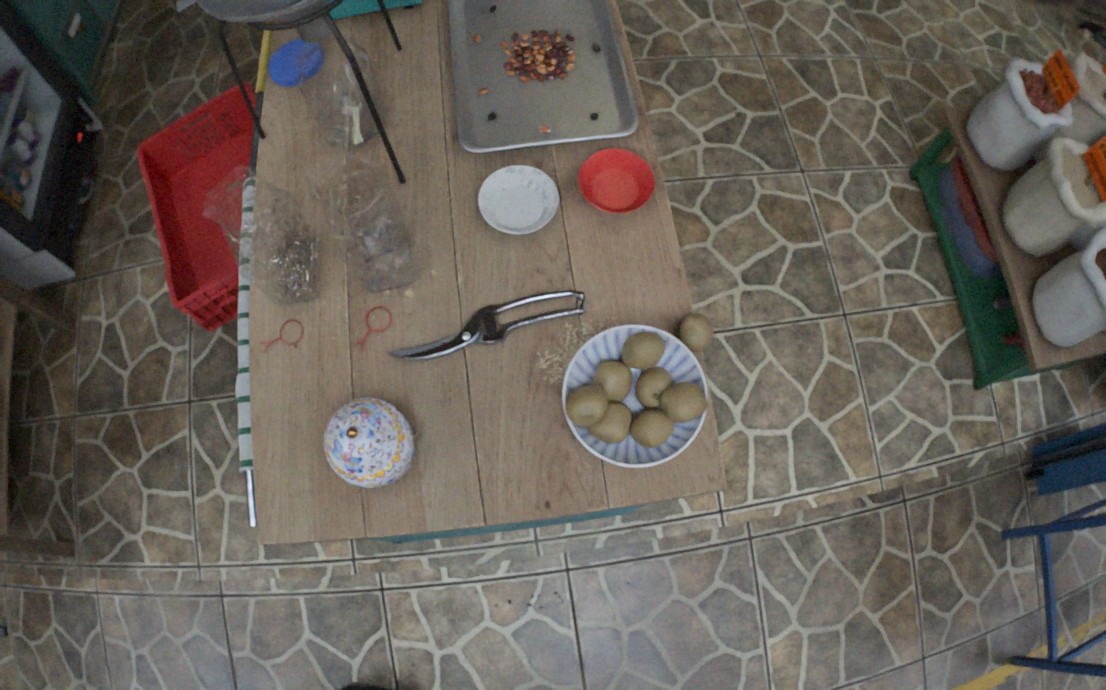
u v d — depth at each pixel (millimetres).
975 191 1537
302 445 813
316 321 860
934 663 1486
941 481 1633
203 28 2089
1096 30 2131
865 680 1483
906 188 1890
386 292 871
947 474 1638
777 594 1558
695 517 1616
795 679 1492
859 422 1682
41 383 1697
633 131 916
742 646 1521
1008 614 1513
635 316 863
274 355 846
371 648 1517
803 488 1634
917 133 1955
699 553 1591
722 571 1577
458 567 1580
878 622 1528
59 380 1701
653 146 936
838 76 2011
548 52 974
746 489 1635
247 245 977
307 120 952
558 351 850
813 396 1703
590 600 1559
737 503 1625
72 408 1676
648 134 942
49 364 1715
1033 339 1394
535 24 1002
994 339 1677
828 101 1977
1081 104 1271
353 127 947
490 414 827
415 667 1506
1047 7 2227
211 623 1518
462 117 923
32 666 1432
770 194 1871
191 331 1747
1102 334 1400
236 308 1732
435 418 825
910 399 1699
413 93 963
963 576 1554
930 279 1803
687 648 1523
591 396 745
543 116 948
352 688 1421
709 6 2087
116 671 1456
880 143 1936
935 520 1602
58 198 1662
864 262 1814
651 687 1495
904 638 1511
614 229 898
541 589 1567
